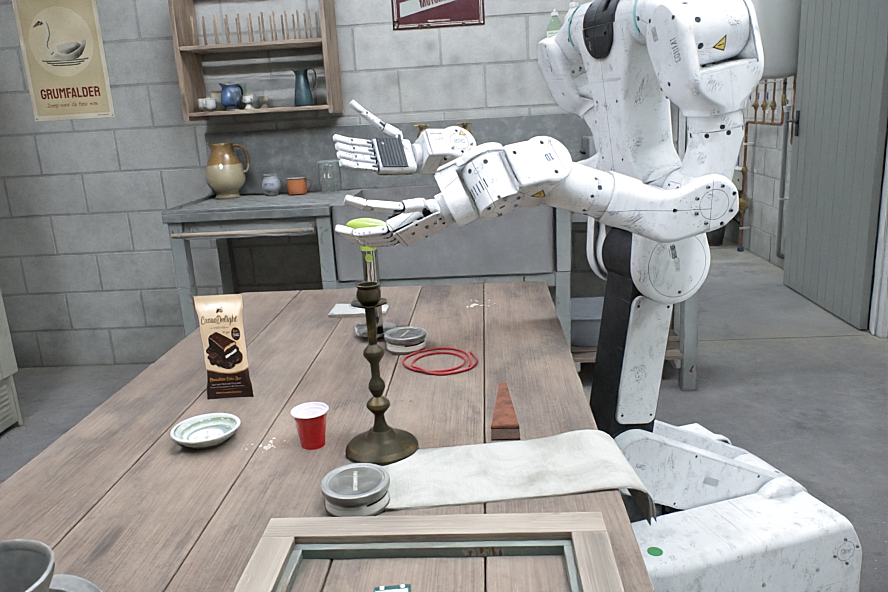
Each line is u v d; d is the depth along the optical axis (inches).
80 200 141.29
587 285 140.19
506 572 28.17
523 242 115.00
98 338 148.60
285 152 136.25
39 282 146.12
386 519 30.70
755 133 211.54
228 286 140.85
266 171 137.36
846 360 129.74
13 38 134.08
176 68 133.88
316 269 142.32
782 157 185.95
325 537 29.81
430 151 58.94
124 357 149.34
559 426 40.42
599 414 59.99
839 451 97.97
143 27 132.32
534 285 71.28
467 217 44.08
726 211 45.74
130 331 147.78
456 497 33.55
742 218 218.33
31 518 34.03
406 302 67.76
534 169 43.28
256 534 31.69
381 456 37.07
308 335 59.50
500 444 38.55
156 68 134.07
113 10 131.84
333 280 118.92
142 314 146.68
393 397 45.81
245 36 131.76
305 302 69.87
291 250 141.60
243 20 131.03
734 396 117.32
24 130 138.35
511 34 129.21
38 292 146.69
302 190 132.38
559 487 33.88
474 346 54.51
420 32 129.94
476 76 131.33
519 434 39.51
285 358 54.24
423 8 128.76
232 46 122.98
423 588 27.54
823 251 158.47
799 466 94.72
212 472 37.47
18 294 147.13
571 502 32.78
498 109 132.68
